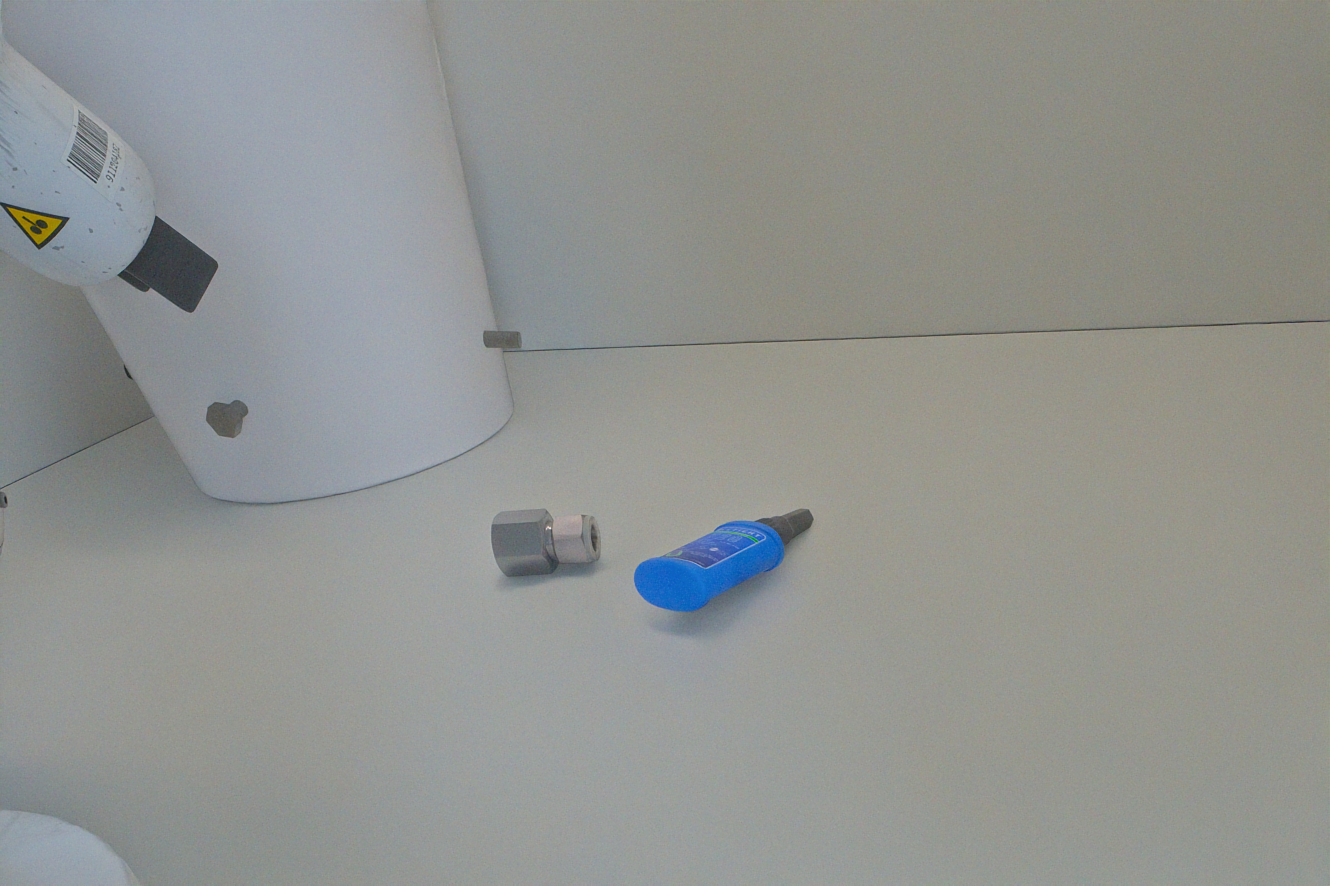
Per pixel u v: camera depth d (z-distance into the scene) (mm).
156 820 431
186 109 553
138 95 546
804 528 555
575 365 849
